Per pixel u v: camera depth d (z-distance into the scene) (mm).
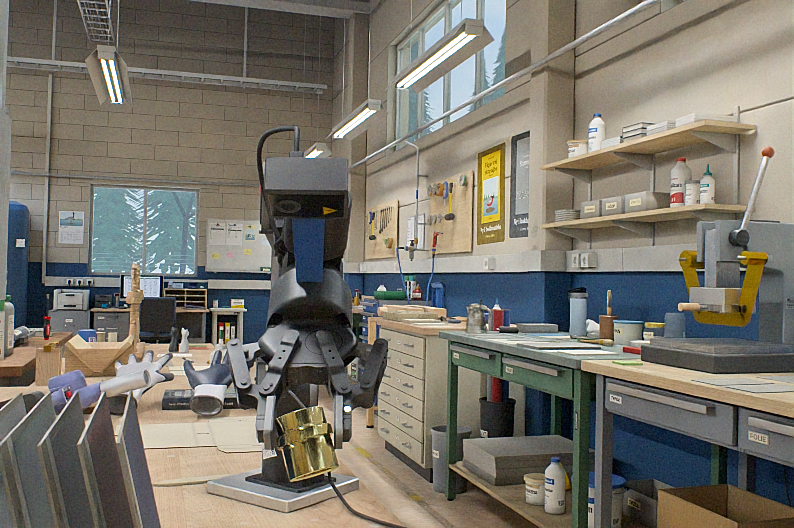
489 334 4013
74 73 10054
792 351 2544
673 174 3355
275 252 782
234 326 10248
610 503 2726
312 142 10963
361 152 9103
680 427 2313
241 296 10640
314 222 650
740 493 2721
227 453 1302
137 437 675
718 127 3091
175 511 975
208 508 991
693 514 2521
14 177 9825
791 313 2681
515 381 3427
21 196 9845
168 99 10397
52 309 9650
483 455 3843
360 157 9098
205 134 10532
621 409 2611
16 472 515
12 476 502
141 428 1485
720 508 2773
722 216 3199
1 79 2026
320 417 579
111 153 10173
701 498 2751
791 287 2683
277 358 626
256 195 10721
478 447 3903
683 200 3326
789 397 1942
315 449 564
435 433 4303
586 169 4324
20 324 9420
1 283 2065
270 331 661
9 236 9304
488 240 5676
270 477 1053
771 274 2727
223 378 1690
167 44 10403
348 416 592
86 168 10080
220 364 1757
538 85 4546
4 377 2459
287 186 606
